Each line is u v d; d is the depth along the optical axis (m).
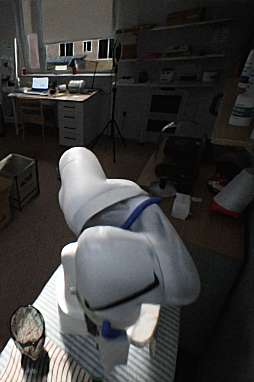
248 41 1.813
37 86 3.742
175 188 1.193
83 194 0.346
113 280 0.241
